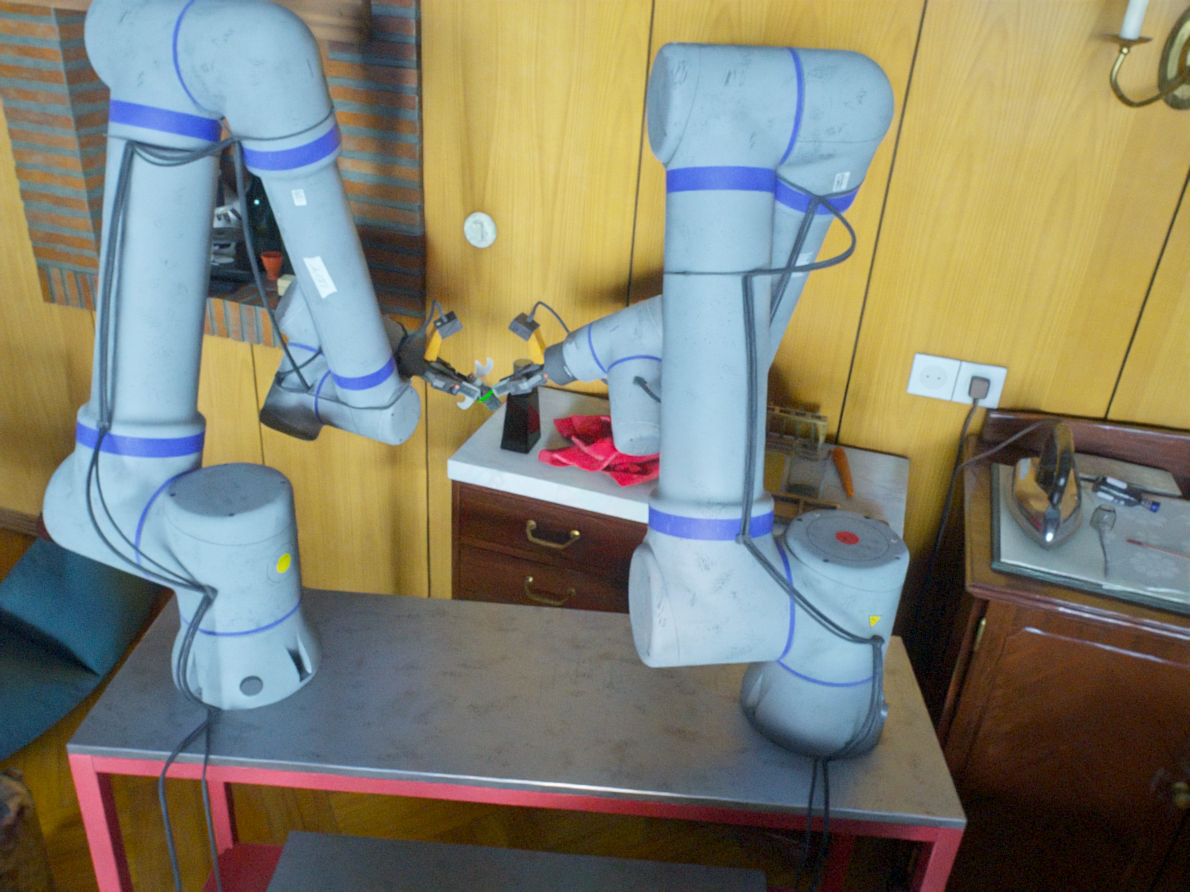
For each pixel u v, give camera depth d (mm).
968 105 1752
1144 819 1626
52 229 2496
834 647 1254
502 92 2004
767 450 2027
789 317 1457
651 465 1886
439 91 2045
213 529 1219
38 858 1717
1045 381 1912
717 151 1128
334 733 1302
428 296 2260
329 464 2565
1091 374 1880
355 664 1422
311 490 2623
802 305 1997
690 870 1715
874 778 1293
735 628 1210
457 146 2084
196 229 1270
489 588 2038
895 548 1257
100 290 1274
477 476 1910
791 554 1245
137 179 1222
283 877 1653
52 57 2278
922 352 1962
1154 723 1547
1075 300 1834
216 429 2636
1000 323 1892
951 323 1920
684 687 1423
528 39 1943
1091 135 1714
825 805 1241
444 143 2090
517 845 2127
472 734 1315
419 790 1267
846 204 1262
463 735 1313
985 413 1974
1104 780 1618
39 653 2468
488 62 1987
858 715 1314
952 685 1656
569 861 1715
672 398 1203
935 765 1320
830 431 2093
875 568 1214
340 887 1642
